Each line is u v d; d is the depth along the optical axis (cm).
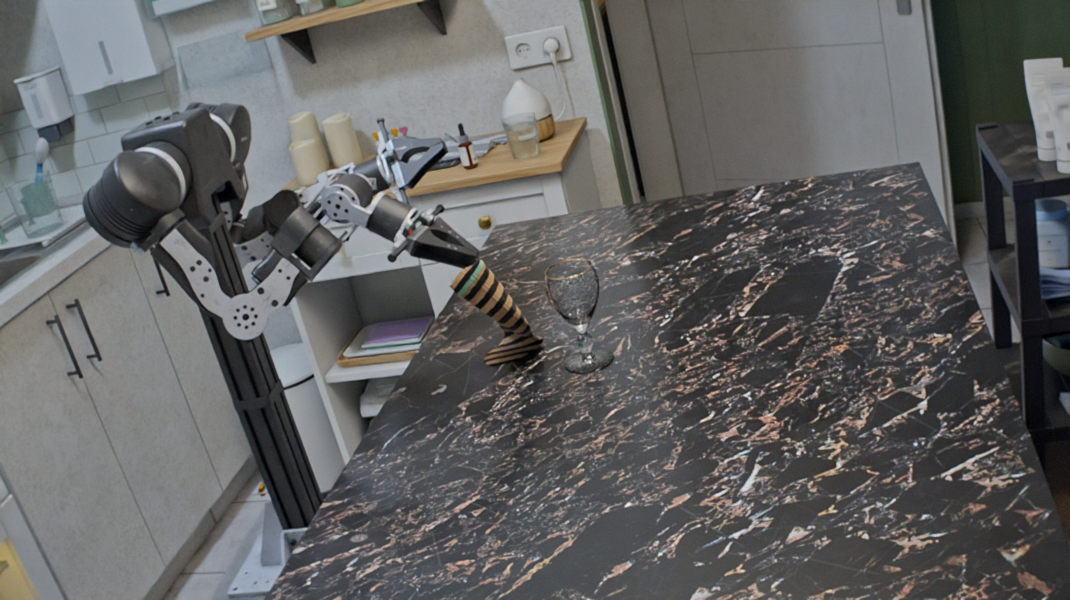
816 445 119.0
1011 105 352.6
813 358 137.3
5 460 211.5
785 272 163.8
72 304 236.6
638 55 370.2
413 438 142.4
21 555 208.7
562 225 207.2
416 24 263.4
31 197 276.1
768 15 334.4
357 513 128.1
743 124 357.4
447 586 110.8
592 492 121.1
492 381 152.6
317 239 146.8
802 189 195.6
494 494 125.3
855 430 119.8
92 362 243.7
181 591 267.0
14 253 255.2
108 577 237.6
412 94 271.1
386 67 269.4
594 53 258.3
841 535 103.5
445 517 123.1
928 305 143.0
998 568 93.1
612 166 269.1
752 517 109.8
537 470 128.1
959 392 121.5
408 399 153.4
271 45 272.5
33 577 211.0
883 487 108.8
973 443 111.7
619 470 124.0
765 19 335.6
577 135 249.2
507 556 113.4
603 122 264.9
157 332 270.5
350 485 134.6
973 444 111.5
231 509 300.8
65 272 235.2
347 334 286.2
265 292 143.7
